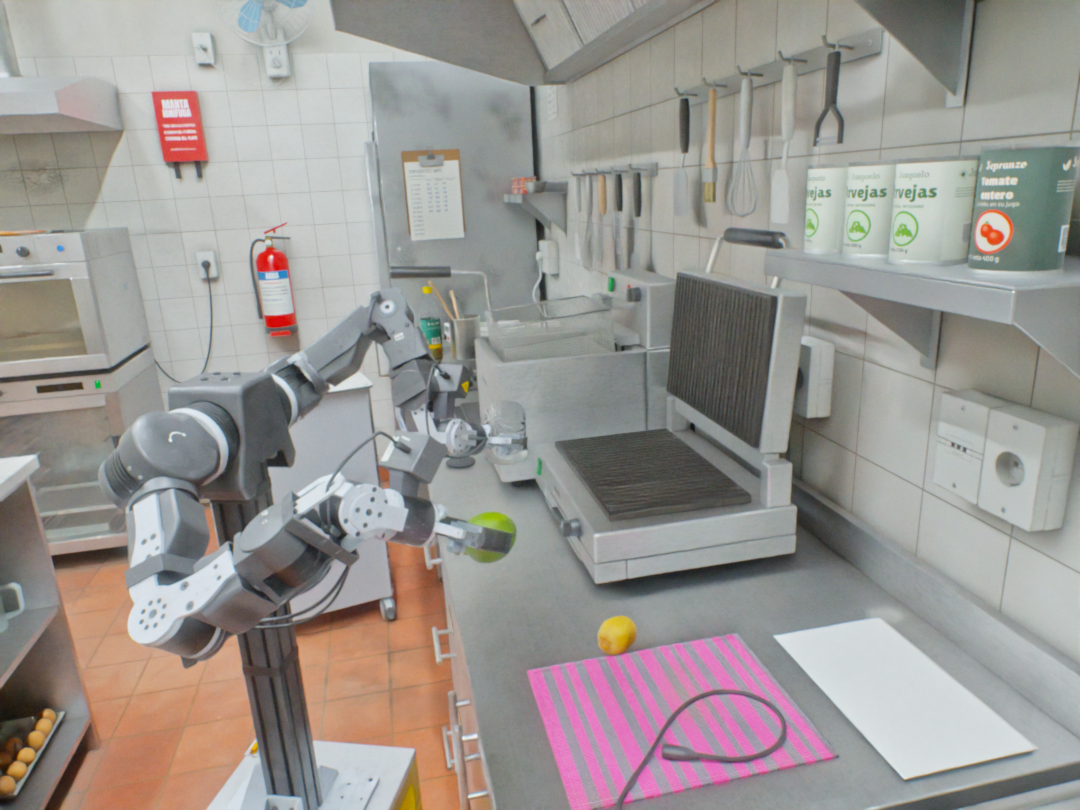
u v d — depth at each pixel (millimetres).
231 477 991
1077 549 797
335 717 2205
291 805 1198
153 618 746
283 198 3516
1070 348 685
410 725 2157
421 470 808
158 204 3411
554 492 1348
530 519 1391
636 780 768
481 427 1244
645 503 1164
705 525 1133
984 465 856
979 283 619
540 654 988
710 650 973
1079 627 805
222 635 797
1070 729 807
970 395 890
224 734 2158
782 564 1185
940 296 663
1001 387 873
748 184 1331
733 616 1052
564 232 2778
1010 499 825
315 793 1259
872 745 803
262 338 3669
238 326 3630
